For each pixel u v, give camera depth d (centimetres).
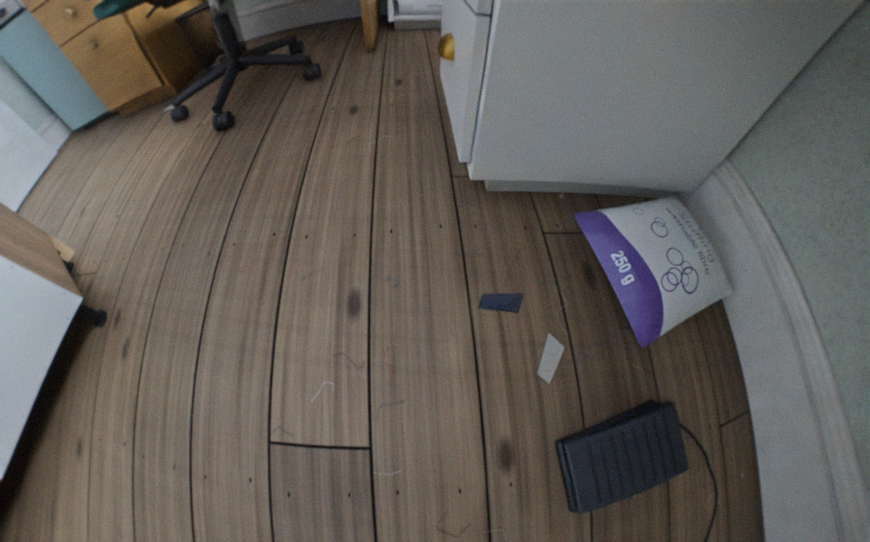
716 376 35.1
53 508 21.2
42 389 31.6
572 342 39.4
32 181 67.8
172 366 37.2
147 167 60.8
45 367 25.0
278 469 31.7
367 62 77.6
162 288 43.5
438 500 30.5
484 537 28.0
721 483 26.6
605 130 35.6
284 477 31.3
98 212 54.5
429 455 33.2
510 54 26.5
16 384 19.7
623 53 24.1
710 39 18.7
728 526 22.7
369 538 28.0
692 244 34.2
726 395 33.3
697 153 36.8
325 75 74.6
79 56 47.0
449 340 40.0
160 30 60.8
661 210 37.8
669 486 28.3
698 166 39.6
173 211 52.0
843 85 12.5
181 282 44.1
